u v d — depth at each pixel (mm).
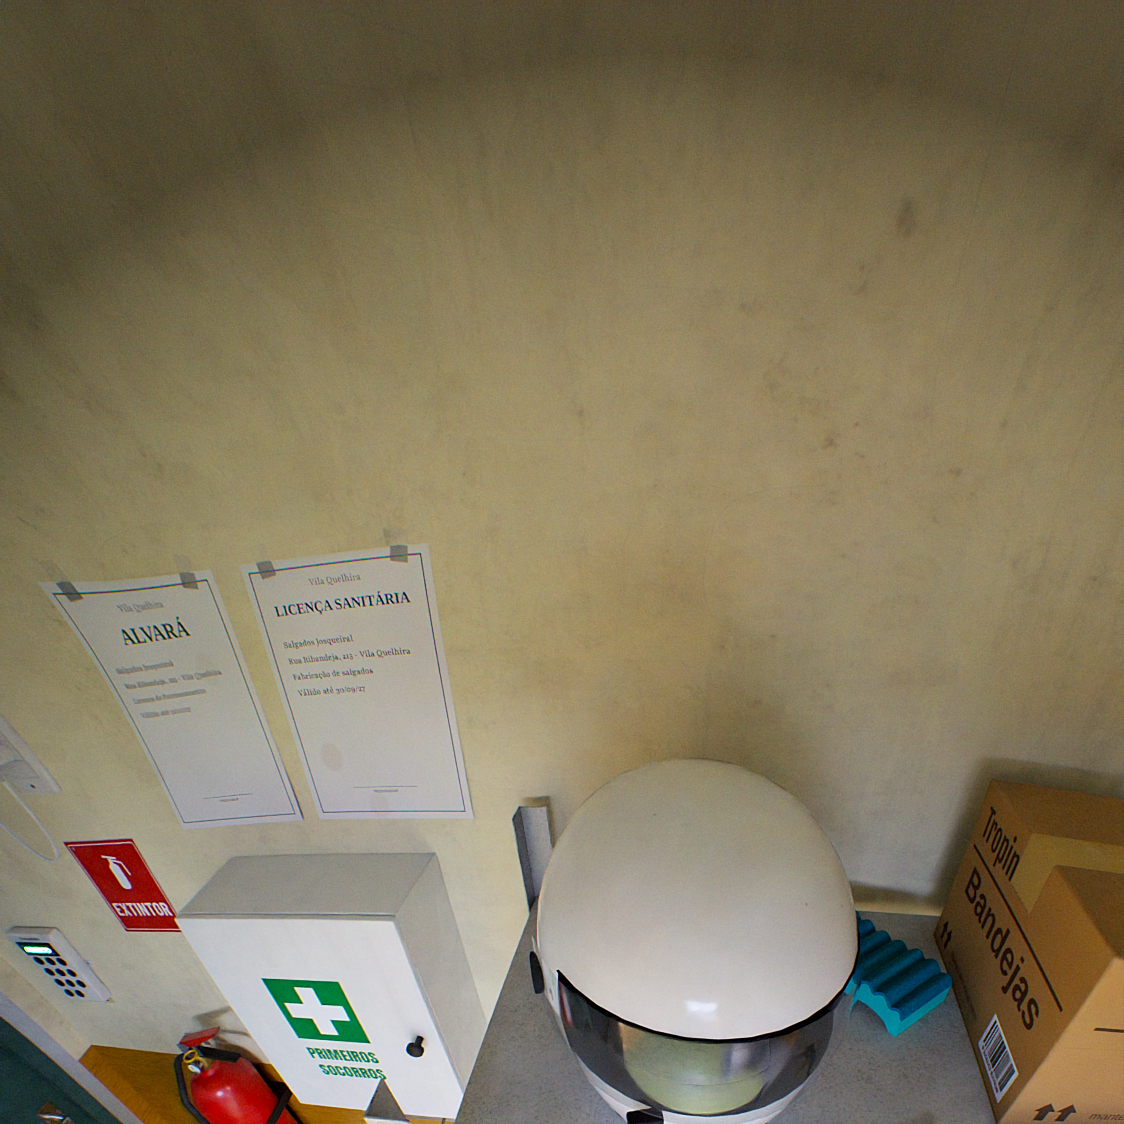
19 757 602
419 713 580
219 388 377
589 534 454
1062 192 307
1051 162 302
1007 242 315
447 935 763
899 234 313
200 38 305
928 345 342
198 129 318
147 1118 1267
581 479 421
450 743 604
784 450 397
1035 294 326
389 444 399
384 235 326
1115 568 427
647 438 396
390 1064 805
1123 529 405
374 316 347
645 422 388
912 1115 488
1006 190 306
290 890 657
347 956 654
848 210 309
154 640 511
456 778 633
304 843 705
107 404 389
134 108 319
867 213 309
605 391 373
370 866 690
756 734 583
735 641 517
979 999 531
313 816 676
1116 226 313
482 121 302
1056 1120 463
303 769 627
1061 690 513
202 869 739
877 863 684
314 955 656
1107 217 312
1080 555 424
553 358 359
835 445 390
